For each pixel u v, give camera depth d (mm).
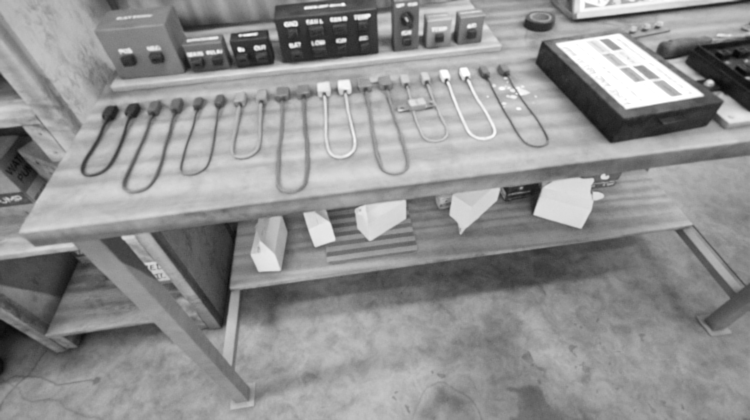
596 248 1540
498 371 1250
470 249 1332
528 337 1318
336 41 775
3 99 767
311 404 1209
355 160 612
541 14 880
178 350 1339
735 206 1650
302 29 750
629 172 1541
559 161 591
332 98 727
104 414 1217
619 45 717
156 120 703
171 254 1088
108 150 652
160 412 1213
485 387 1220
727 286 1235
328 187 575
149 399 1239
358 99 721
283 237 1356
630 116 581
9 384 1291
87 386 1274
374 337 1339
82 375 1298
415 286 1462
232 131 673
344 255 1333
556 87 720
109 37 717
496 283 1456
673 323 1331
